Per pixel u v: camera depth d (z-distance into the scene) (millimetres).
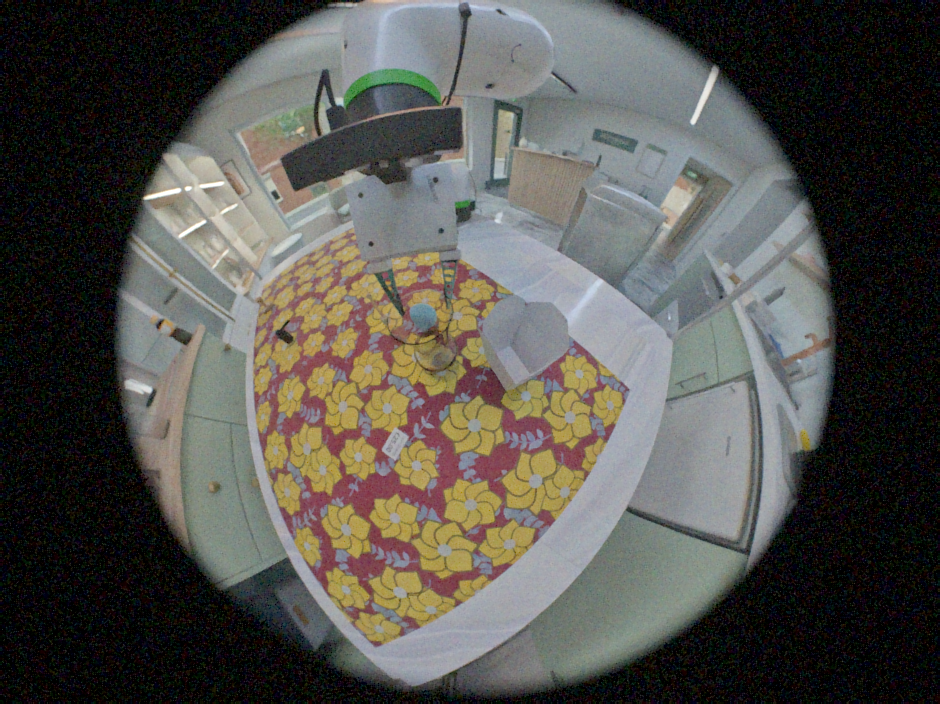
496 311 246
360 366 344
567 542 168
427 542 175
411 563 149
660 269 2020
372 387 321
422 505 212
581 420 291
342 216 1709
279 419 254
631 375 338
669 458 336
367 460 245
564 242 1428
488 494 227
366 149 57
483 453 265
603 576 173
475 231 663
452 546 174
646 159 1490
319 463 225
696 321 295
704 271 656
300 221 1632
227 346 325
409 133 56
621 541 238
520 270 522
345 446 252
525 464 254
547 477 239
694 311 643
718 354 353
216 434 168
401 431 280
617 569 167
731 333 313
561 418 295
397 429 280
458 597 115
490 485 235
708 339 445
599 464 242
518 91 84
